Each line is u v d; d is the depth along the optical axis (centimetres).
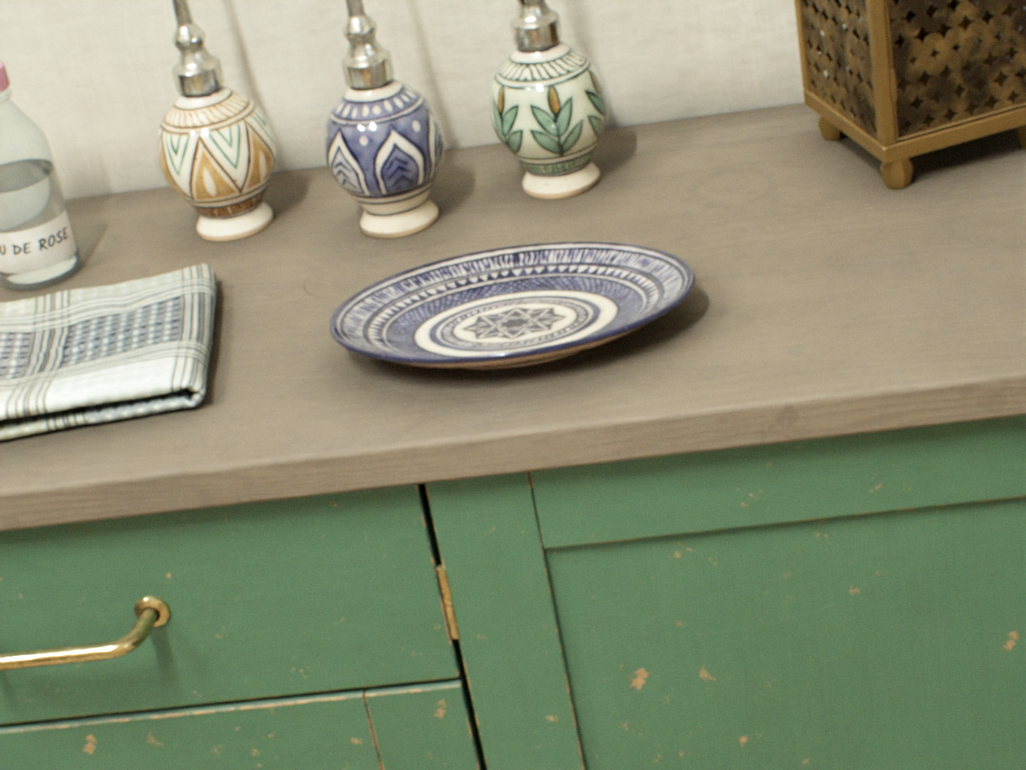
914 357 115.4
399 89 137.0
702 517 119.3
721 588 122.5
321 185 150.1
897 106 137.2
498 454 116.0
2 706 128.3
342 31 148.9
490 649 124.5
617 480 118.3
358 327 124.8
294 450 117.3
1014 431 115.7
